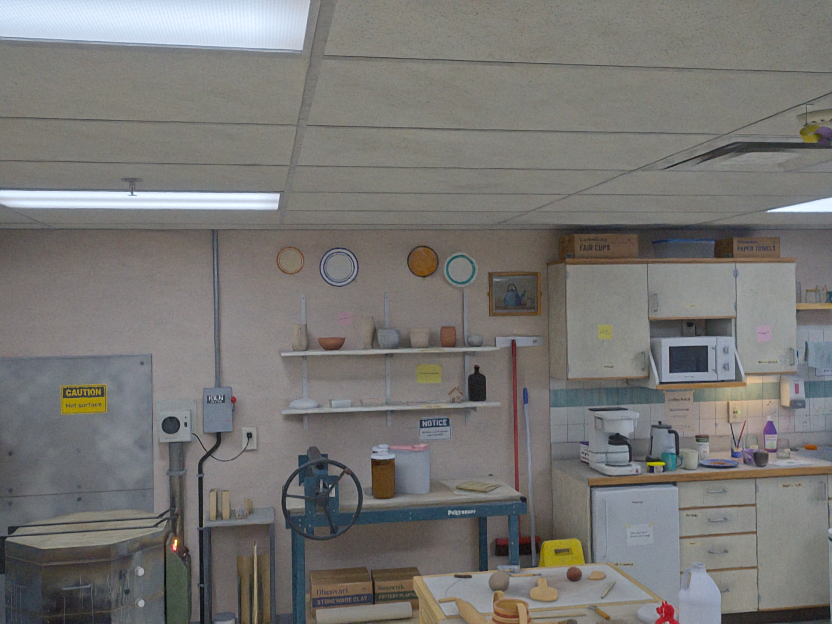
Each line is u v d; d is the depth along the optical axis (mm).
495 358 5184
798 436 5526
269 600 4894
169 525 4365
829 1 1414
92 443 4745
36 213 4028
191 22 1463
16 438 4674
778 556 4870
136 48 1587
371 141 2474
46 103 1984
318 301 4990
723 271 5097
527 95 1974
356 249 5031
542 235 5240
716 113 2201
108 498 4760
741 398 5470
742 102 2088
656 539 4682
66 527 4184
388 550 5062
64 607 3836
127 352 4796
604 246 5026
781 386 5500
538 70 1778
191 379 4859
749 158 2825
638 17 1466
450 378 5133
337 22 1466
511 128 2332
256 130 2301
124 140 2397
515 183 3311
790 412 5532
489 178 3180
